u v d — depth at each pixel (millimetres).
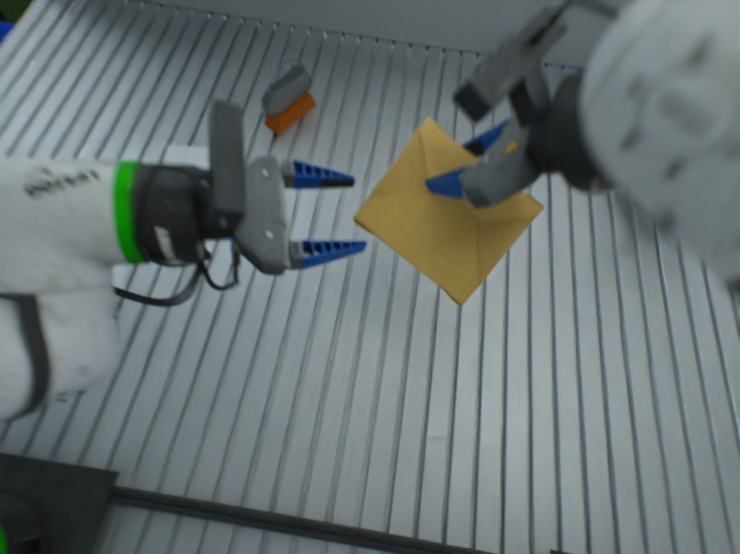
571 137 306
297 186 482
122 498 592
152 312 725
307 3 989
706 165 140
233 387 680
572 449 665
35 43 975
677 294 787
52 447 632
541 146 351
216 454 638
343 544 598
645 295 783
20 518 545
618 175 176
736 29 127
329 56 1006
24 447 632
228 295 744
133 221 355
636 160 161
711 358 738
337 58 1021
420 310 749
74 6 1033
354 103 947
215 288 429
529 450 673
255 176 443
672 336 753
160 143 875
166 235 383
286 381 687
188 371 687
